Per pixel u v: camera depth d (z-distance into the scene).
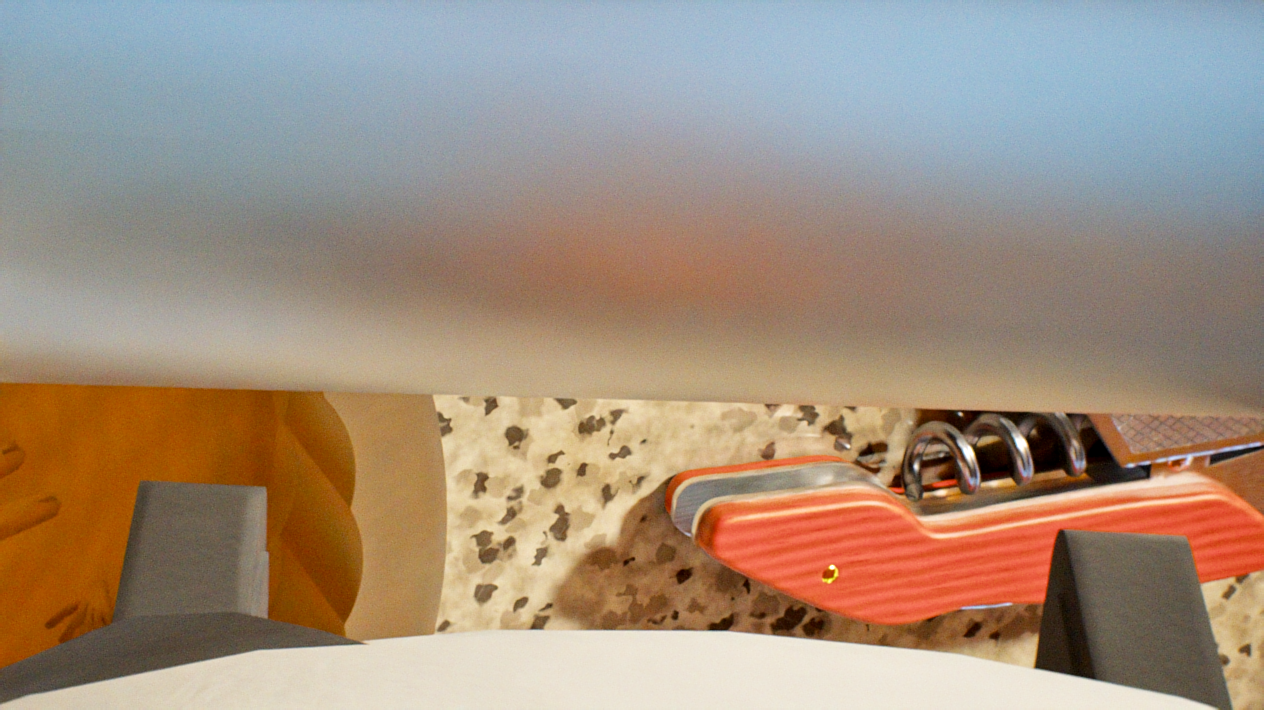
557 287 0.239
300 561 0.380
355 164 0.220
